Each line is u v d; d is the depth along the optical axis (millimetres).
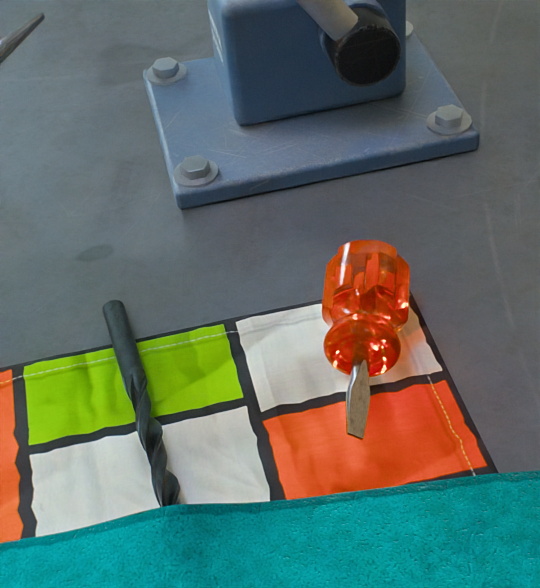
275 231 559
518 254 531
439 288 518
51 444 465
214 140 600
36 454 462
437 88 619
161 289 533
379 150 582
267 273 536
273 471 445
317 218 563
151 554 411
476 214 556
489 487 427
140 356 499
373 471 442
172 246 556
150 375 490
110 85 671
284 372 484
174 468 451
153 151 618
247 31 567
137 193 591
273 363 489
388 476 439
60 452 461
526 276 520
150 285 536
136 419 460
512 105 622
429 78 627
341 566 406
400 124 597
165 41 704
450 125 587
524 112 616
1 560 421
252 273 537
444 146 586
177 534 414
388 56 559
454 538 411
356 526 418
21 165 617
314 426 461
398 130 593
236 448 456
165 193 589
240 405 473
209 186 571
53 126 643
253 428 463
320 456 449
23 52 706
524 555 404
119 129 636
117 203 586
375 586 399
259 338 501
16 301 535
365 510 423
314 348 494
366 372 453
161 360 496
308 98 600
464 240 542
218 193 574
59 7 745
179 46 698
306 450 452
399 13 580
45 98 666
